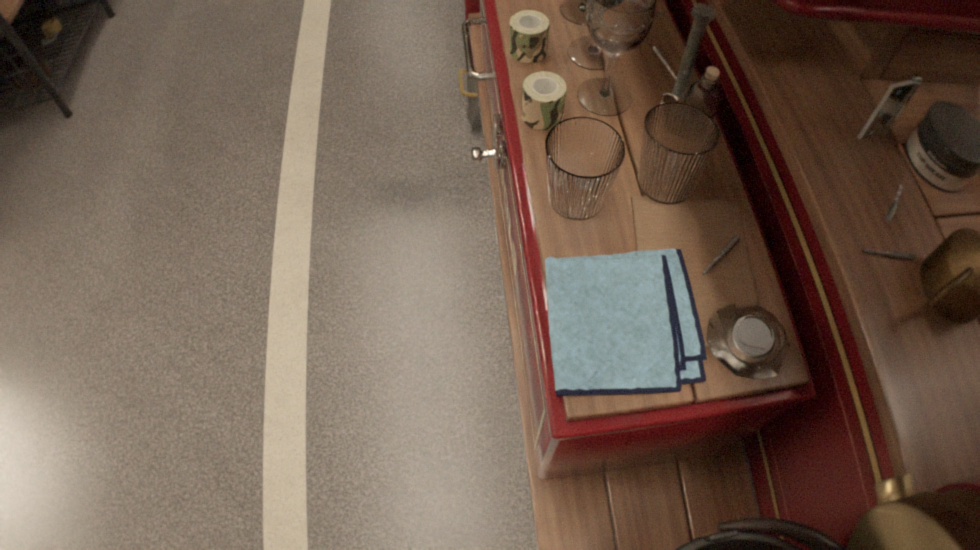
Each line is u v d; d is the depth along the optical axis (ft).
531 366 2.423
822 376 1.997
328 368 4.679
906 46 2.041
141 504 4.122
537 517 2.585
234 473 4.270
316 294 4.989
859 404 1.762
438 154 5.678
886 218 1.839
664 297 1.952
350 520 4.125
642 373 1.850
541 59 2.529
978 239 1.557
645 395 1.835
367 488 4.237
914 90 1.815
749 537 1.589
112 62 6.561
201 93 6.182
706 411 1.852
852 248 1.804
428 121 5.881
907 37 1.997
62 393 4.537
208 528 4.062
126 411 4.481
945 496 1.053
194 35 6.696
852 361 1.801
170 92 6.219
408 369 4.675
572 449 2.079
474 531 4.093
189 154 5.759
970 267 1.527
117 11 7.105
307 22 6.694
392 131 5.826
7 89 6.491
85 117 6.113
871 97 2.154
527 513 4.150
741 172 2.514
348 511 4.155
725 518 2.555
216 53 6.500
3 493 4.084
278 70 6.302
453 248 5.187
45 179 5.689
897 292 1.726
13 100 5.905
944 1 1.778
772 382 1.844
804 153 1.991
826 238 1.844
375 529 4.096
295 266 5.119
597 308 1.951
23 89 5.616
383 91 6.093
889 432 1.547
